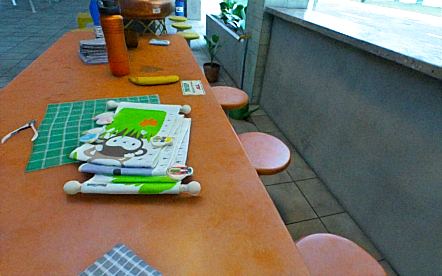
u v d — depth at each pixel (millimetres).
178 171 479
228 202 445
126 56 874
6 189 426
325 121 1528
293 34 1777
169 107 677
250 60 2368
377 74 1136
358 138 1284
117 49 840
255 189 478
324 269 671
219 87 1662
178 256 354
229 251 367
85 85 803
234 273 341
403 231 1087
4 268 320
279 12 1783
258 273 343
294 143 1915
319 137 1602
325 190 1563
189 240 376
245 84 2568
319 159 1626
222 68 3381
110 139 556
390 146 1108
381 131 1145
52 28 4412
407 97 1010
